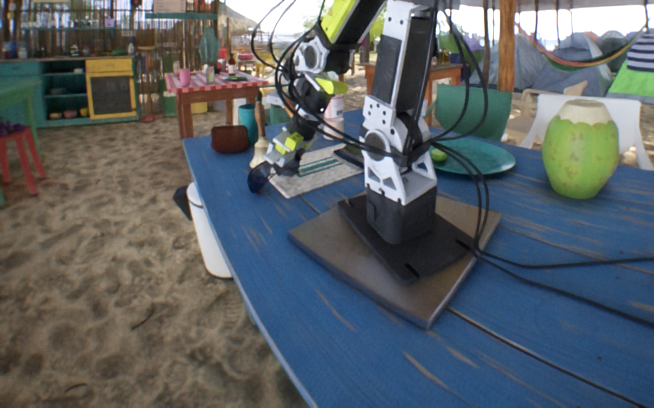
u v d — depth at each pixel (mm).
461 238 341
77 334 473
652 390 89
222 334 680
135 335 568
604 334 160
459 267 295
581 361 141
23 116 2102
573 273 257
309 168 636
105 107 2854
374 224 376
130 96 3083
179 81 1992
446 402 136
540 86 4710
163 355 530
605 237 305
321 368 175
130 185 1608
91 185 1467
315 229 387
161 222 1281
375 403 140
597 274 242
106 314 601
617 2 9454
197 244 1164
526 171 570
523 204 443
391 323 231
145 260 959
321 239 363
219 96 1949
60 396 269
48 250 774
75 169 1622
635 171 466
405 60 355
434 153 657
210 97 1904
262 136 650
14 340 336
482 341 194
